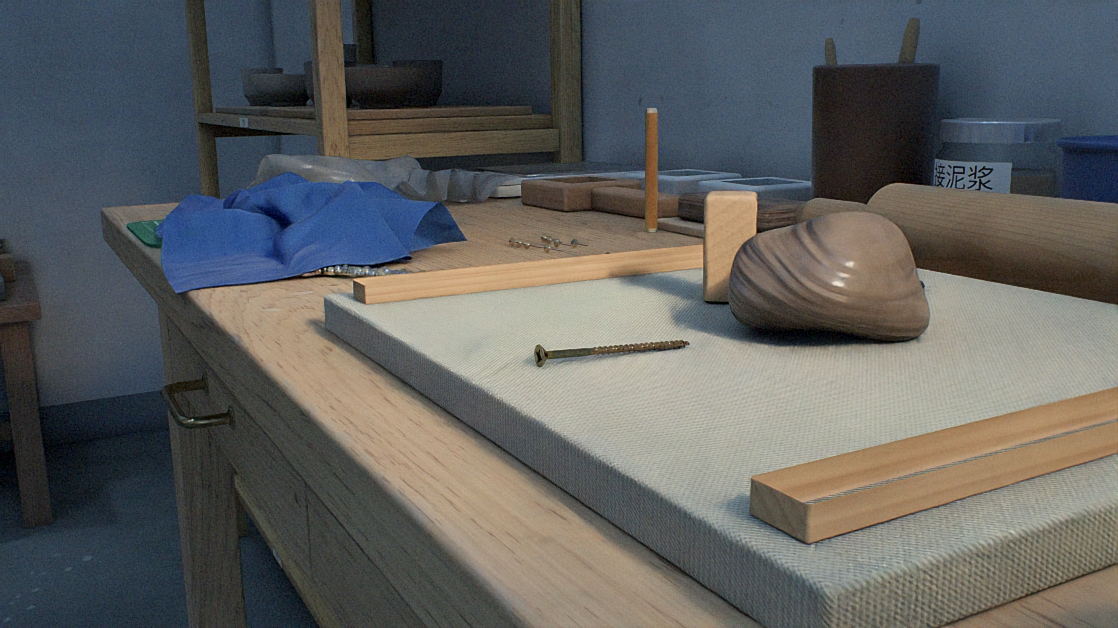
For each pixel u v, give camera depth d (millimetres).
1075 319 438
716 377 360
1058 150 794
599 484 286
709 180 1066
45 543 2178
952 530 234
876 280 385
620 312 466
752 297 397
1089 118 769
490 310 474
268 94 1814
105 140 2720
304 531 630
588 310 471
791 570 218
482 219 952
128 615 1872
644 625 230
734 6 1114
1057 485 259
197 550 1139
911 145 817
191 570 1140
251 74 1935
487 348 405
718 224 470
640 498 268
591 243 795
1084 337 407
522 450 329
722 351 395
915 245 602
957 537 230
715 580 242
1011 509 245
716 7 1141
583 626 230
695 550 248
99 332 2796
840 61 985
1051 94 794
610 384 353
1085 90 769
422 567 294
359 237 717
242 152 2890
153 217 1008
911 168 822
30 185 2656
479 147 1361
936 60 886
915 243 601
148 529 2240
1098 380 349
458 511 294
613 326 439
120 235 943
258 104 1957
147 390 2881
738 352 393
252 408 487
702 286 523
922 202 605
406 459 336
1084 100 771
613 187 1002
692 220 847
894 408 322
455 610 274
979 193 585
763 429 305
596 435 302
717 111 1160
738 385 350
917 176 827
